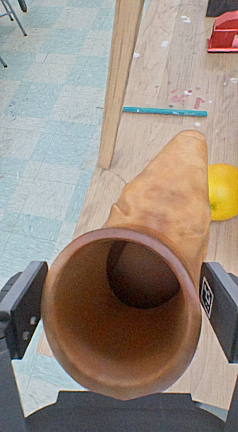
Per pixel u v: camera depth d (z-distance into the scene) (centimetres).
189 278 9.4
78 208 116.4
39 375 87.7
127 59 19.6
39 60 170.8
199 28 47.6
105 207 32.0
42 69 166.0
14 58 174.3
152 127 37.4
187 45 45.6
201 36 46.4
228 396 22.4
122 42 18.5
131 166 34.6
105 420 5.0
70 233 111.1
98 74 158.8
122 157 35.4
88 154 130.3
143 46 46.6
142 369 10.1
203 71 42.1
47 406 5.4
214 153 34.4
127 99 40.6
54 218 115.1
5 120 147.1
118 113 24.9
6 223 116.1
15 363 90.0
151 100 40.0
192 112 37.2
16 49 179.0
